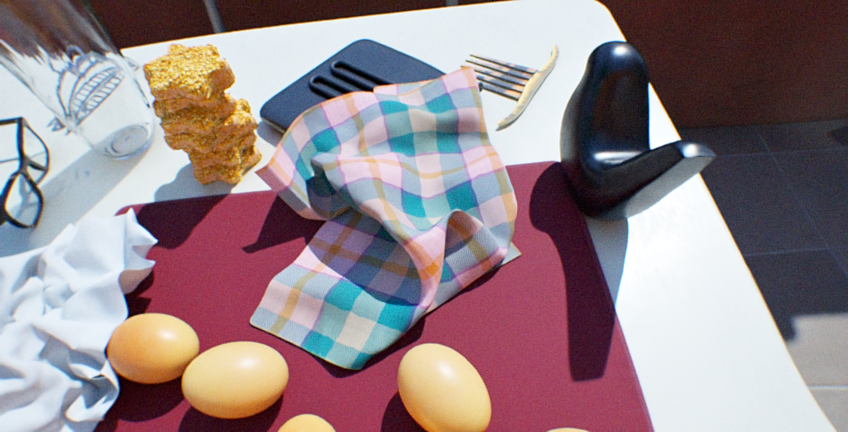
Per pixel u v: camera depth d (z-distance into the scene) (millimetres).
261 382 259
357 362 290
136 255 317
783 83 1274
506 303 313
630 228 343
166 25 1066
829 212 1204
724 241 331
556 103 425
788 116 1377
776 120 1390
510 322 305
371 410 279
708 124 1398
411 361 255
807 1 1081
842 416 927
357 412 279
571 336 297
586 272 322
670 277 318
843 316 1042
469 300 316
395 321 294
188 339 281
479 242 307
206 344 311
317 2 1046
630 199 285
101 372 266
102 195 399
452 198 348
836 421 922
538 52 470
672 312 304
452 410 239
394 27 513
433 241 285
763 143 1358
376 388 287
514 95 431
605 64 304
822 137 1357
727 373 278
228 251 353
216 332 315
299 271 332
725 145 1363
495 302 314
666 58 1202
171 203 385
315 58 490
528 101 422
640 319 303
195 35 1094
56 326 274
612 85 306
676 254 328
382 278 319
